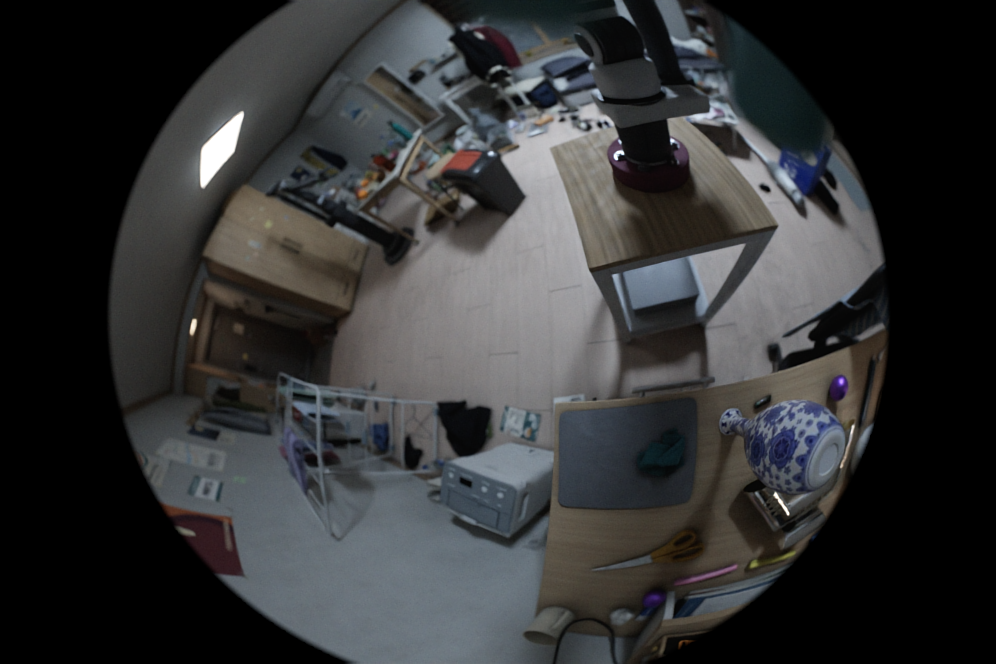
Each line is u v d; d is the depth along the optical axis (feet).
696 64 2.119
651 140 0.845
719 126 2.595
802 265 1.531
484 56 3.821
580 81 4.381
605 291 1.523
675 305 2.440
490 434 3.918
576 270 4.001
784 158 1.357
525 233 4.864
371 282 8.374
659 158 0.946
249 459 2.262
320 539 1.282
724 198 0.840
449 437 4.130
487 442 3.955
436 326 5.514
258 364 8.335
